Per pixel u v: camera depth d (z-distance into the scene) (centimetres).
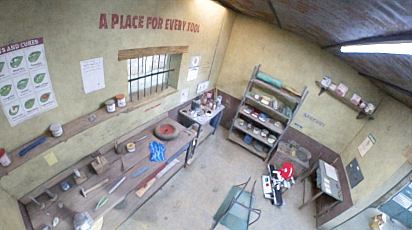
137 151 171.8
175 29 163.7
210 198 232.7
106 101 123.7
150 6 117.8
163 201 208.3
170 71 225.9
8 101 49.3
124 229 156.7
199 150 317.1
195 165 282.3
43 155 86.0
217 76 349.6
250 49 287.9
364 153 185.5
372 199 133.1
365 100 200.5
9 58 41.5
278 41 252.6
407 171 93.6
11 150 57.5
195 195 231.1
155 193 215.2
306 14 96.2
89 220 92.0
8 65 42.4
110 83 126.8
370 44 57.4
